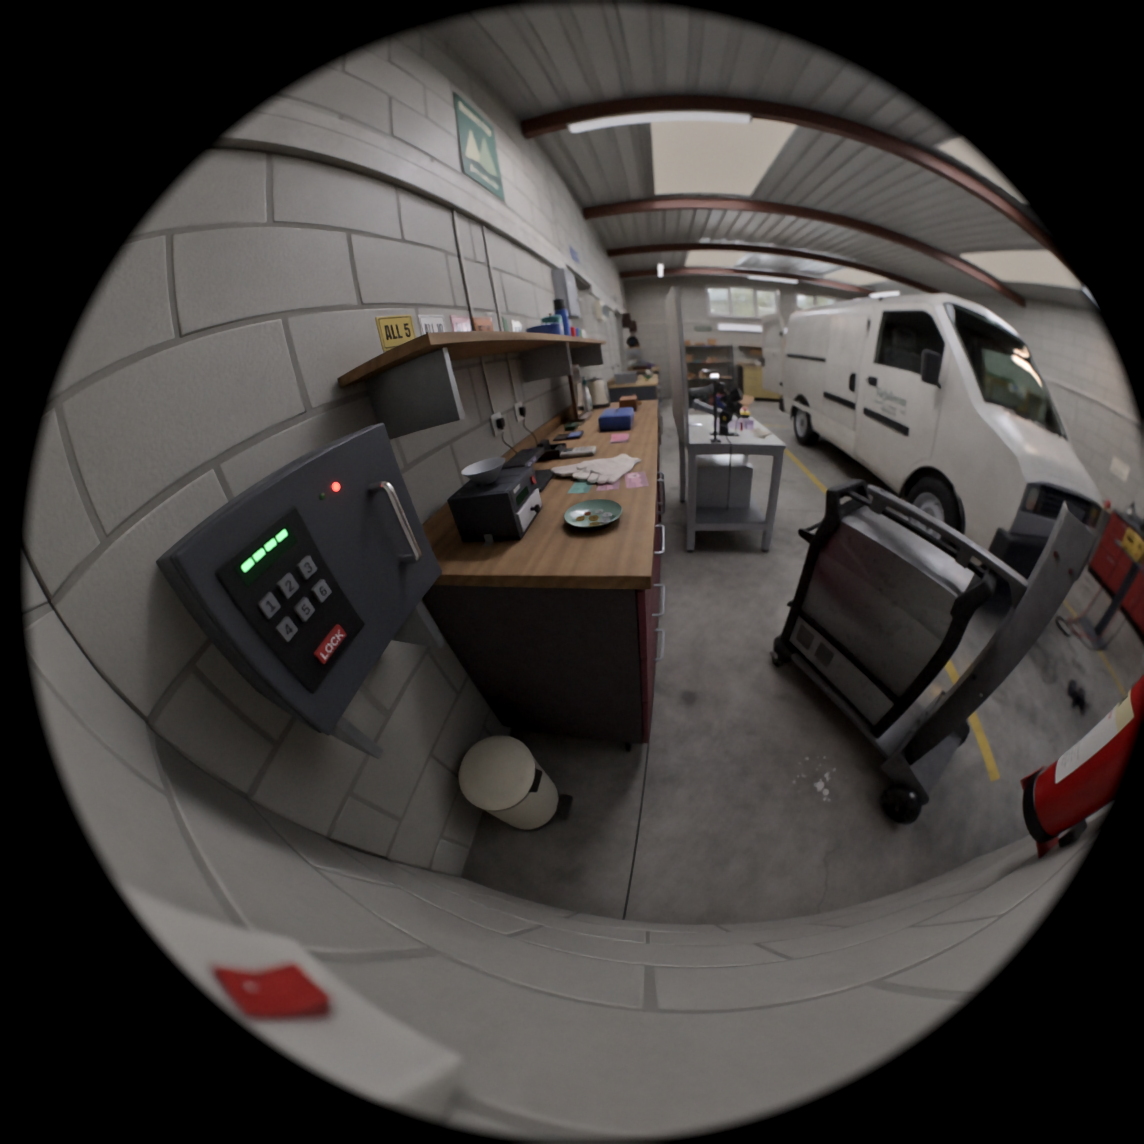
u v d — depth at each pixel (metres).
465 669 1.014
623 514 0.841
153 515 0.180
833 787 0.866
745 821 0.874
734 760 1.075
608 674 0.868
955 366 0.949
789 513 2.448
